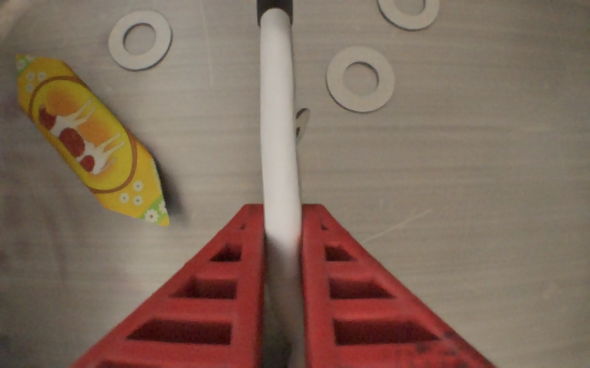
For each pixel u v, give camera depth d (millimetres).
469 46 152
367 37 151
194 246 142
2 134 145
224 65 149
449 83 150
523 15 154
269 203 91
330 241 88
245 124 147
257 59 149
